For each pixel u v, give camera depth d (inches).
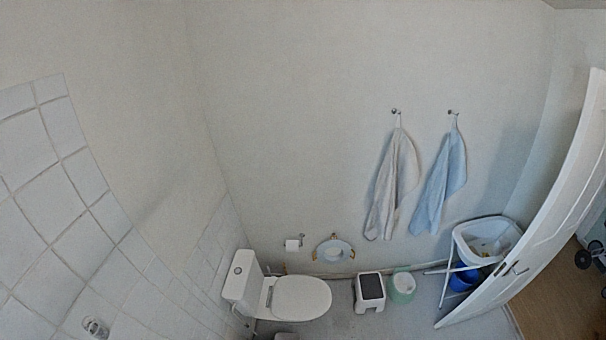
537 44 20.17
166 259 25.37
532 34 19.50
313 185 47.50
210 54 33.14
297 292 49.89
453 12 23.64
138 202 21.62
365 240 56.94
